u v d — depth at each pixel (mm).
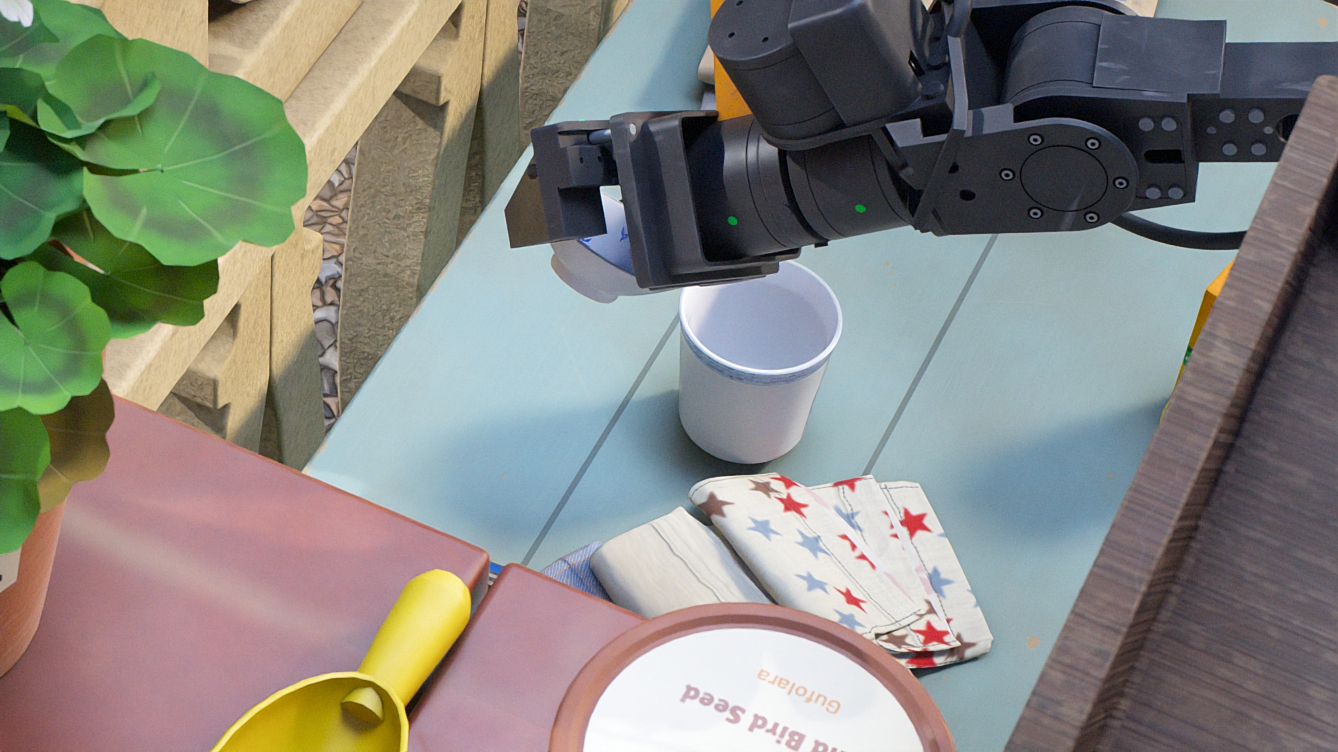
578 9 2051
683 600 1525
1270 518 701
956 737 1507
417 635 965
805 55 1204
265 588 1004
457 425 1634
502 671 982
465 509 1601
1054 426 1620
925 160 1206
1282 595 688
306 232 1724
